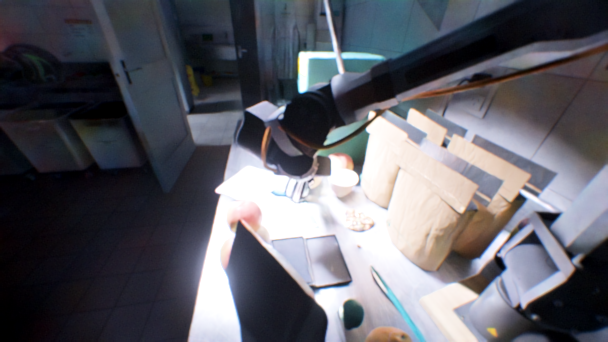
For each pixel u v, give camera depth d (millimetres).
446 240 356
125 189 2007
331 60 544
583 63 384
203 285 381
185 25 5611
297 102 231
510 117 504
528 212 460
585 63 382
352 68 563
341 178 617
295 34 2199
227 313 344
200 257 1424
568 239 214
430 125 499
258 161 750
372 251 449
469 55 166
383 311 352
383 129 499
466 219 325
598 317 207
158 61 1914
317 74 557
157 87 1900
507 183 338
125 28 1511
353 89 212
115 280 1282
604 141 367
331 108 229
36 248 1454
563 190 422
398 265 423
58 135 1815
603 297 198
